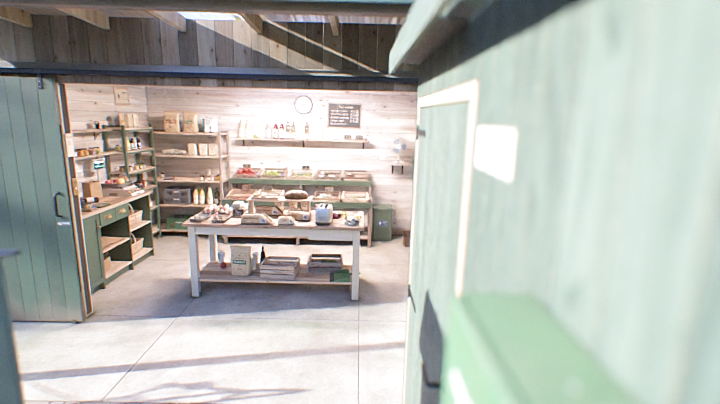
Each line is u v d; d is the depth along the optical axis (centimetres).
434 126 158.7
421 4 101.8
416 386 188.8
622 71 46.3
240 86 334.3
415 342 195.2
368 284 466.2
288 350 332.1
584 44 54.3
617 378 45.9
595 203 50.9
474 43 106.5
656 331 40.1
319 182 610.6
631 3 45.0
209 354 324.1
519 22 77.2
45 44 327.7
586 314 52.3
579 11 55.4
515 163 77.0
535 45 69.5
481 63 99.7
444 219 136.6
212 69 326.0
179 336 349.1
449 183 130.3
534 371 46.8
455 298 65.6
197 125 606.7
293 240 622.5
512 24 80.1
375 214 622.0
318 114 627.6
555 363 48.5
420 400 176.8
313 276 436.3
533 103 69.7
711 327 33.9
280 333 357.5
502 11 86.0
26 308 363.3
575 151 55.9
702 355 34.7
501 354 50.0
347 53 329.0
